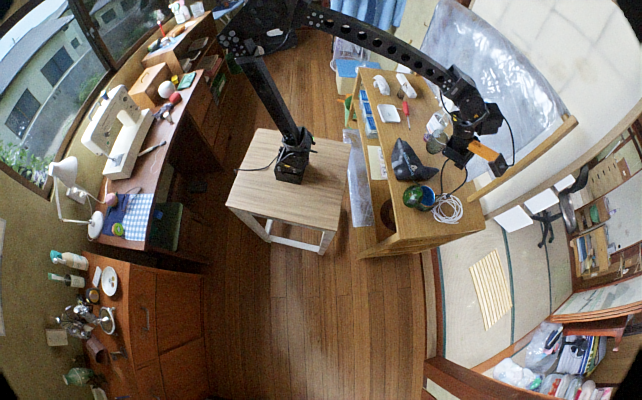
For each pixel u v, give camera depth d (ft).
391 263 4.241
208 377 2.894
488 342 3.274
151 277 2.187
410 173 2.345
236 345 3.453
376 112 2.889
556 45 0.653
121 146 2.258
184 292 3.098
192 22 3.417
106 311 1.415
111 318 1.387
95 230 1.898
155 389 1.413
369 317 3.783
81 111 1.737
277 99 1.242
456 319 3.651
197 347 2.952
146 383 1.321
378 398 2.966
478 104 0.937
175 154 4.109
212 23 4.198
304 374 3.259
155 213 2.993
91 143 1.578
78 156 1.749
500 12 1.207
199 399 2.281
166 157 2.494
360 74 3.319
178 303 2.832
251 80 1.164
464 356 3.216
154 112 2.842
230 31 0.757
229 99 6.130
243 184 2.301
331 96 6.189
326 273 4.153
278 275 4.111
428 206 2.141
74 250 1.607
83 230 1.863
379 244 2.815
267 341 3.539
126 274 1.729
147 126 2.603
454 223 2.223
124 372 1.174
